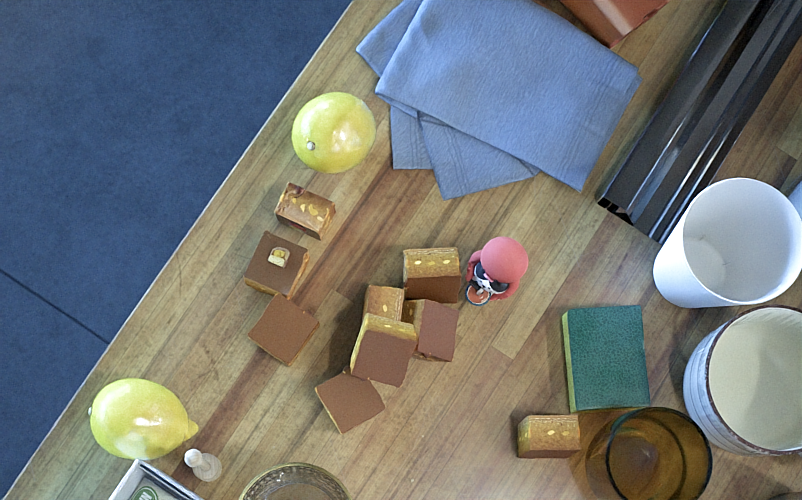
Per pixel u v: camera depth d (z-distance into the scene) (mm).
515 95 901
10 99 2041
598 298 886
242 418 878
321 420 877
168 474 873
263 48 2045
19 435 1955
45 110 2037
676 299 858
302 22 2050
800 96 906
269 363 884
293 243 870
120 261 1995
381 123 909
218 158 2017
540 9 900
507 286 847
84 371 1969
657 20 917
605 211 895
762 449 787
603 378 853
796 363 860
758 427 862
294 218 858
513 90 902
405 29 915
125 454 832
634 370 854
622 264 889
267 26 2051
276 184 904
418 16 911
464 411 876
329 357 884
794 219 773
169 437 832
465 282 890
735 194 795
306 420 877
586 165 898
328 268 893
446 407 876
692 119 891
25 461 1949
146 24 2056
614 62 892
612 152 902
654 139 881
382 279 891
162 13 2058
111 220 2005
